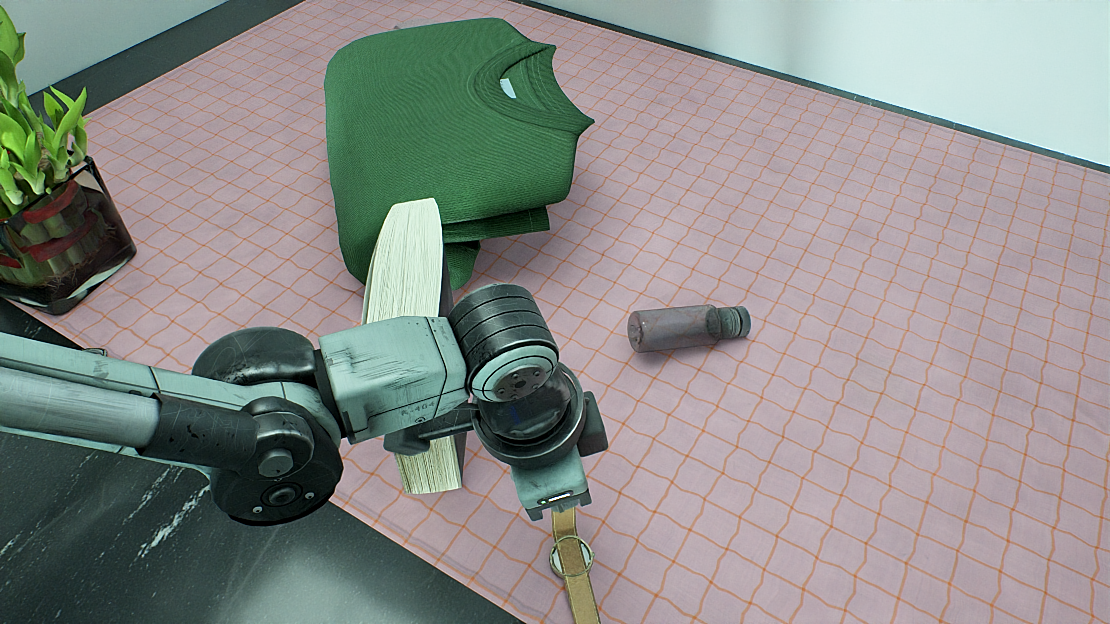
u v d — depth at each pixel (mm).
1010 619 491
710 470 564
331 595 496
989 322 673
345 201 644
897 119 898
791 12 917
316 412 287
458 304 325
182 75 941
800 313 677
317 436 267
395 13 1065
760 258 726
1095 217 777
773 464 569
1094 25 767
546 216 644
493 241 737
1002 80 842
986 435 590
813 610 493
